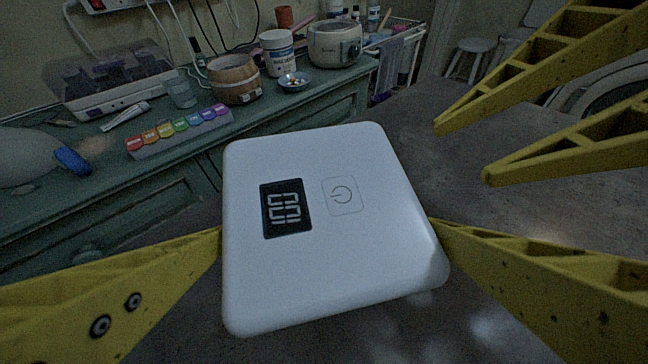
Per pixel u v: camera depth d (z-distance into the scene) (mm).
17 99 532
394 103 575
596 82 988
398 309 263
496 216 335
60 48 532
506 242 60
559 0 1302
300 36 785
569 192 354
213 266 315
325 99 580
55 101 558
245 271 70
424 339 242
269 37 504
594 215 325
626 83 909
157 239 351
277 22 745
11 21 471
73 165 336
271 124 513
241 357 243
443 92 594
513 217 332
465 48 1580
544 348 229
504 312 253
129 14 572
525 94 87
